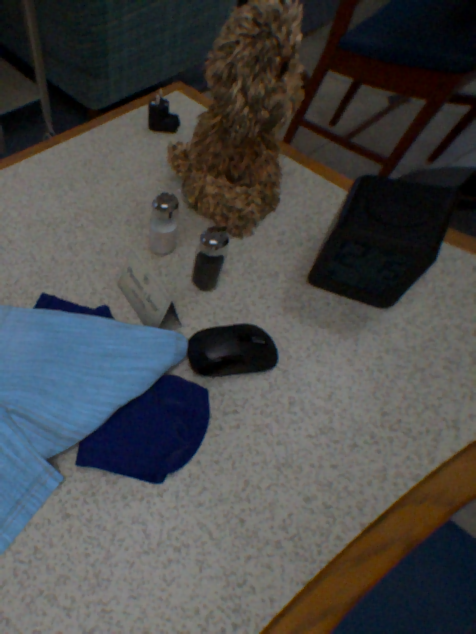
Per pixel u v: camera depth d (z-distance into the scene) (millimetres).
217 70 506
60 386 471
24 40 2098
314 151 1908
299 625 365
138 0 1701
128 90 1951
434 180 1707
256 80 483
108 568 392
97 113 1978
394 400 467
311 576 382
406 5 1454
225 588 379
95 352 504
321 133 1665
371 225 473
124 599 378
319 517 407
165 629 366
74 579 389
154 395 467
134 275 532
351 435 448
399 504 412
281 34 480
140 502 422
